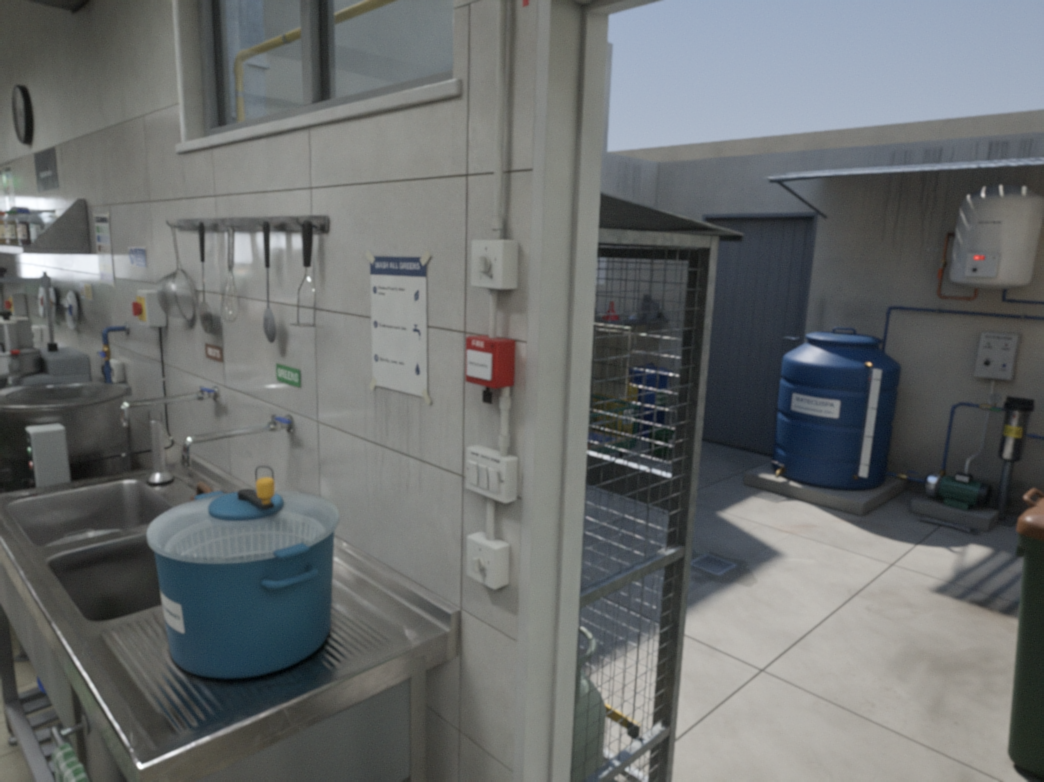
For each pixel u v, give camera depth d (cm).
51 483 238.5
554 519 137.8
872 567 393.2
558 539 139.7
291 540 132.2
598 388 214.9
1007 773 237.1
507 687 144.7
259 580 129.3
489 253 126.8
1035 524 221.2
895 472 534.1
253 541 130.0
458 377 143.7
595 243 132.6
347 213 165.8
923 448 518.2
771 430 612.9
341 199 166.9
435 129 139.4
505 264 125.2
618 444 551.1
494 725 149.4
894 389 487.9
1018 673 233.0
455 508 149.8
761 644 311.6
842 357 481.3
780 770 235.3
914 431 521.2
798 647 310.1
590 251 132.0
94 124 296.1
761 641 314.1
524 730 142.5
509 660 143.2
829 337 492.5
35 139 371.7
